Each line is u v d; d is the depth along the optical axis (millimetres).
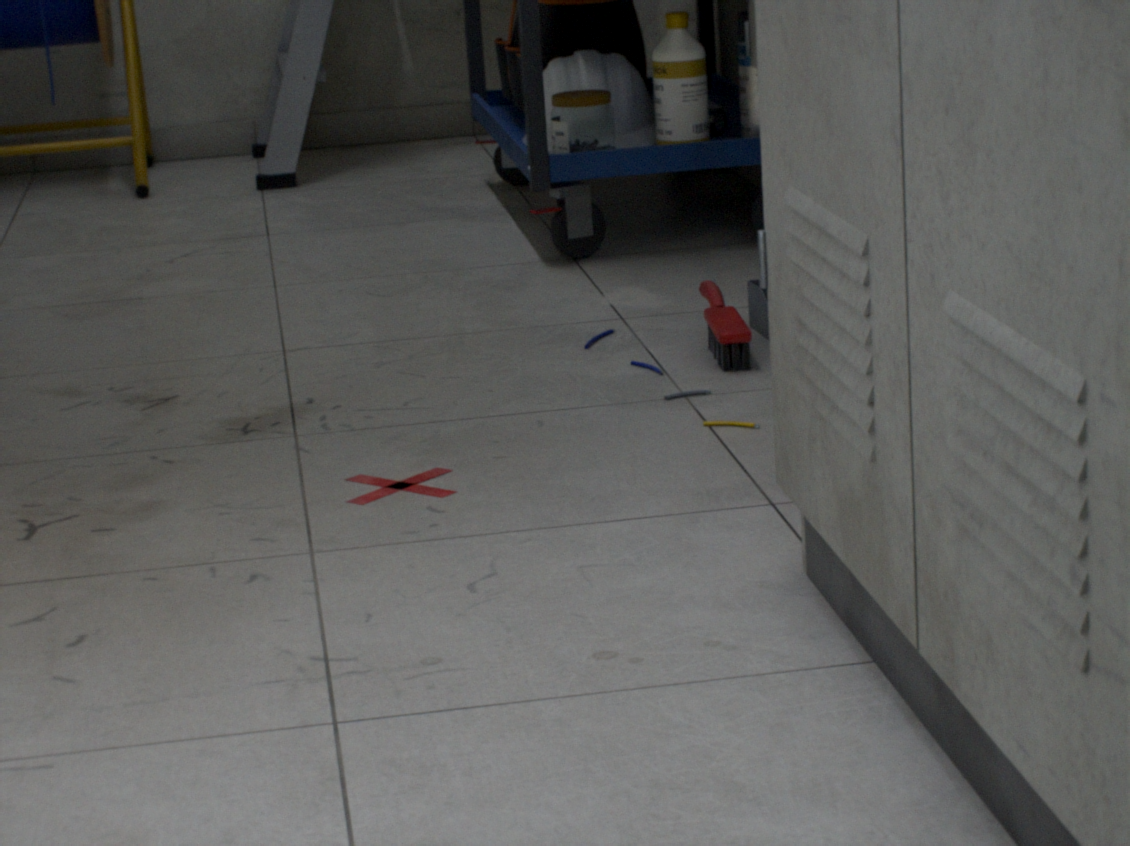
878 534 1794
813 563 2122
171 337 3308
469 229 3971
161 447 2739
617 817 1680
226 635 2103
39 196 4626
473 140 4979
